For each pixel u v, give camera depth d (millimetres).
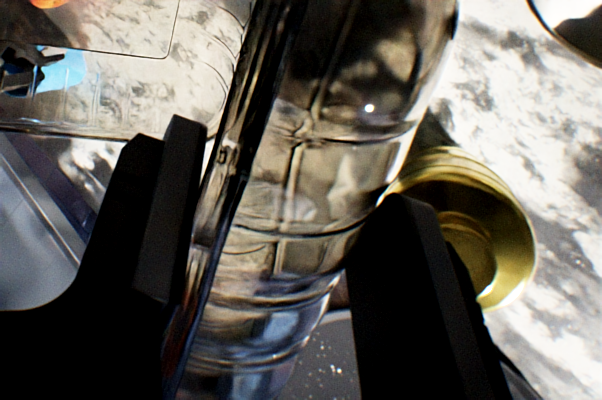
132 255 73
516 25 483
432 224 92
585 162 463
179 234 73
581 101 464
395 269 90
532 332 481
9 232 791
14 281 787
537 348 479
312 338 567
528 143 480
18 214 783
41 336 61
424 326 78
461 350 74
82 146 697
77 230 1812
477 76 498
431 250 87
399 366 80
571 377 469
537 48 477
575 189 466
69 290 66
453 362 72
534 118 479
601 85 457
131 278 69
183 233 74
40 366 59
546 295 476
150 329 61
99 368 56
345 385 552
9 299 792
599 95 457
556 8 409
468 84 501
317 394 565
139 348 59
